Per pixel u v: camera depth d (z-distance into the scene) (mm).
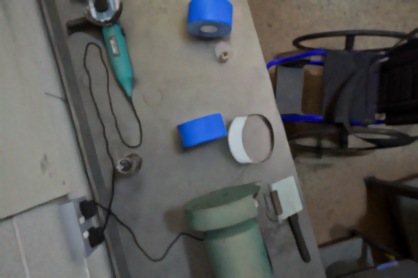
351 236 1891
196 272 994
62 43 971
